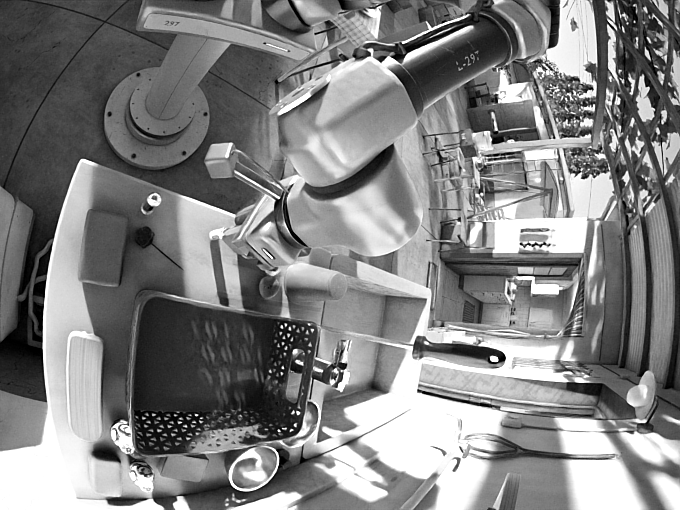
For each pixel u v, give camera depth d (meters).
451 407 1.065
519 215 5.694
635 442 0.312
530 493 0.340
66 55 0.439
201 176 1.124
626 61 0.773
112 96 0.684
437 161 3.703
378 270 0.754
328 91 0.142
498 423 0.831
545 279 3.473
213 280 0.385
